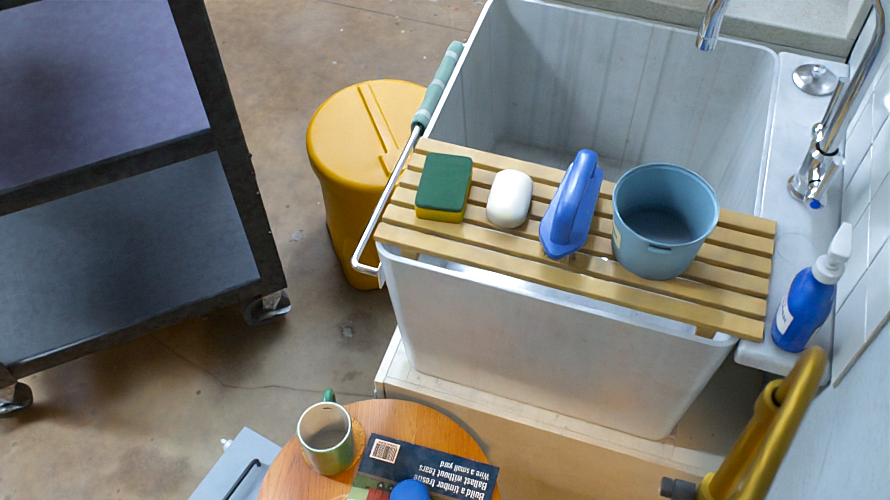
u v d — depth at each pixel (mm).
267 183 2318
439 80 1407
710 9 968
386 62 2613
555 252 1026
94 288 1876
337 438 1272
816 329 949
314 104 2502
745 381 1355
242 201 1662
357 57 2627
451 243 1079
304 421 1209
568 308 1040
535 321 1095
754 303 1025
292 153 2384
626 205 1075
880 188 969
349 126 1894
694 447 1288
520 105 1567
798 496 1004
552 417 1317
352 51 2643
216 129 1494
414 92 1959
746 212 1180
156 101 1552
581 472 1388
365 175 1806
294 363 1984
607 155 1592
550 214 1062
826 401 989
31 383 1953
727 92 1404
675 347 1036
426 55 2632
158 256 1929
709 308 1021
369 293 2102
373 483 1238
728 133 1463
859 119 1148
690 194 1050
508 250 1075
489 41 1437
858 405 873
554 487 1476
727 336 1064
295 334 2031
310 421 1228
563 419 1315
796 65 1299
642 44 1386
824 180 1029
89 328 1814
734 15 1340
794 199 1139
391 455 1264
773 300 1042
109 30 1673
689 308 1021
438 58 2624
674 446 1289
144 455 1848
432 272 1074
